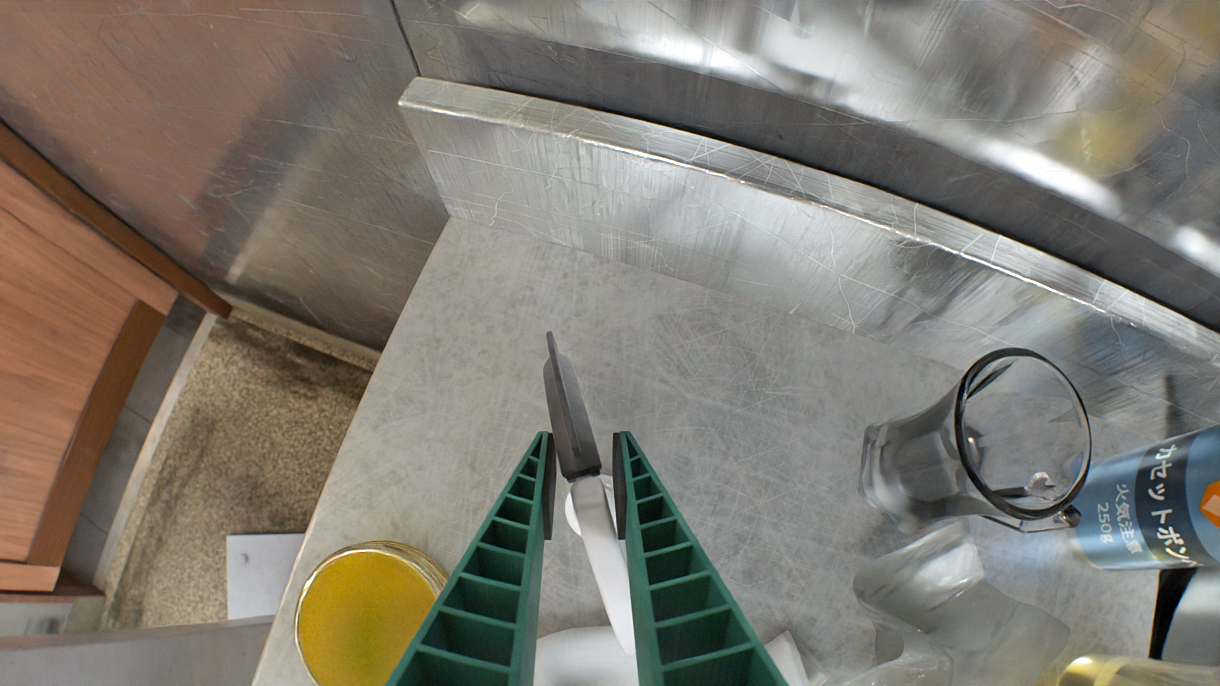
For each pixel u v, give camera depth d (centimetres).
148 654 48.8
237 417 111.9
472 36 24.0
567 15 21.4
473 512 27.2
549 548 26.5
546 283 31.5
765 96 22.0
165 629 58.6
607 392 29.2
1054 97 16.0
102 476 107.0
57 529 82.8
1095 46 13.4
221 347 118.1
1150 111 14.2
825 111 21.5
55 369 79.0
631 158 22.8
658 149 22.4
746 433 28.2
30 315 71.6
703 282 30.5
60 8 28.2
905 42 17.0
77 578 97.8
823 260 24.6
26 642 35.9
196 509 104.5
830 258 24.3
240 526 103.2
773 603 25.1
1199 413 22.0
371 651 23.1
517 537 11.9
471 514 27.1
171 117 40.4
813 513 26.6
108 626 94.2
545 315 30.8
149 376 116.0
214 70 32.0
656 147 22.5
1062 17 13.3
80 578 97.9
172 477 107.0
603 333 30.4
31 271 69.9
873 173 23.6
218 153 44.6
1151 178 16.4
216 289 111.6
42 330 74.7
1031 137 18.0
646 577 10.2
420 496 27.5
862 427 28.1
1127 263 20.9
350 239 54.1
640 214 26.5
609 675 23.9
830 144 23.1
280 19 25.8
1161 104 13.7
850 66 19.0
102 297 86.6
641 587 9.9
